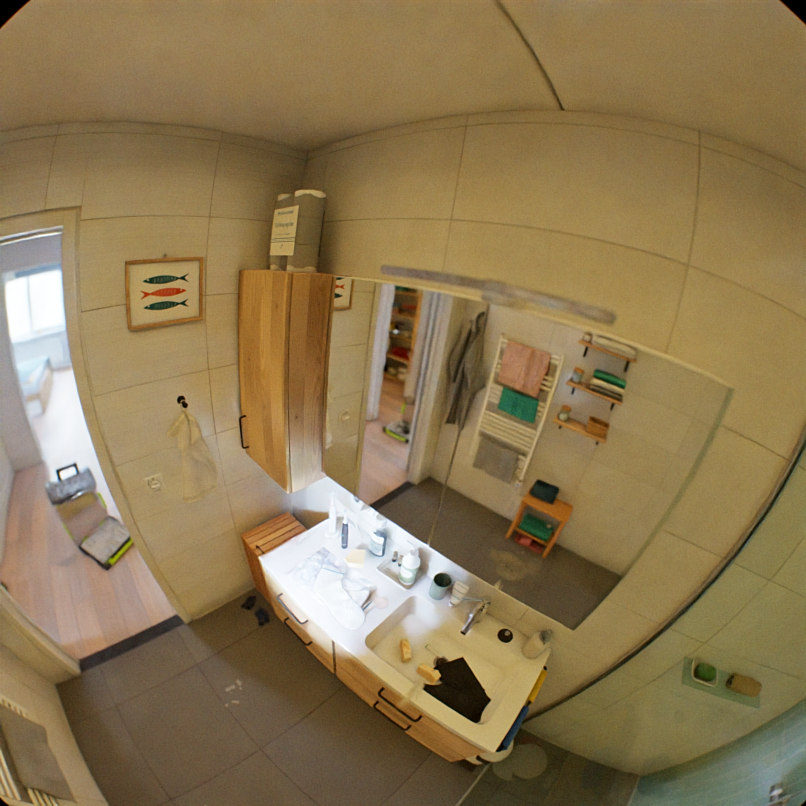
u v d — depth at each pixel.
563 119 0.482
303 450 1.174
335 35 0.309
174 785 0.483
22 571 1.019
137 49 0.182
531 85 0.411
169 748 0.658
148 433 0.986
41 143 0.264
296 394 1.050
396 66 0.424
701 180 0.352
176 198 0.738
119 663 0.943
